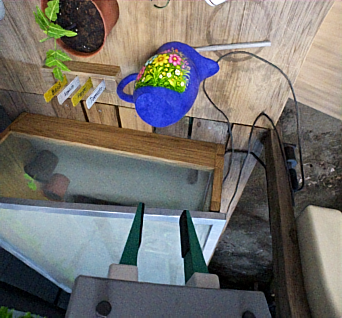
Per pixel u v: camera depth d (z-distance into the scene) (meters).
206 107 0.452
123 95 0.364
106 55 0.418
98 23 0.302
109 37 0.391
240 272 3.195
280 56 0.353
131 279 0.120
